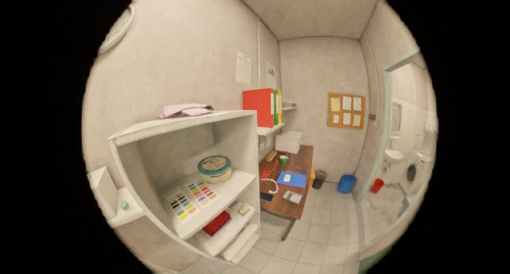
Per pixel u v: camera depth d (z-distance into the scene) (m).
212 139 0.618
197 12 0.283
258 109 0.779
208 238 0.295
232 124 0.516
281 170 1.049
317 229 0.713
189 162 0.472
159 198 0.220
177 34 0.269
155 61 0.235
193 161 0.496
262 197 0.681
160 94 0.311
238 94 0.817
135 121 0.211
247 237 0.522
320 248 0.428
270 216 1.064
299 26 0.990
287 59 1.543
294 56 1.466
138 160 0.164
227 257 0.301
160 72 0.280
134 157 0.133
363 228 0.357
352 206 0.822
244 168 0.541
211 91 0.586
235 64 0.728
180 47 0.324
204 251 0.175
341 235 0.471
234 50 0.683
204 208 0.272
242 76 0.827
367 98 0.976
